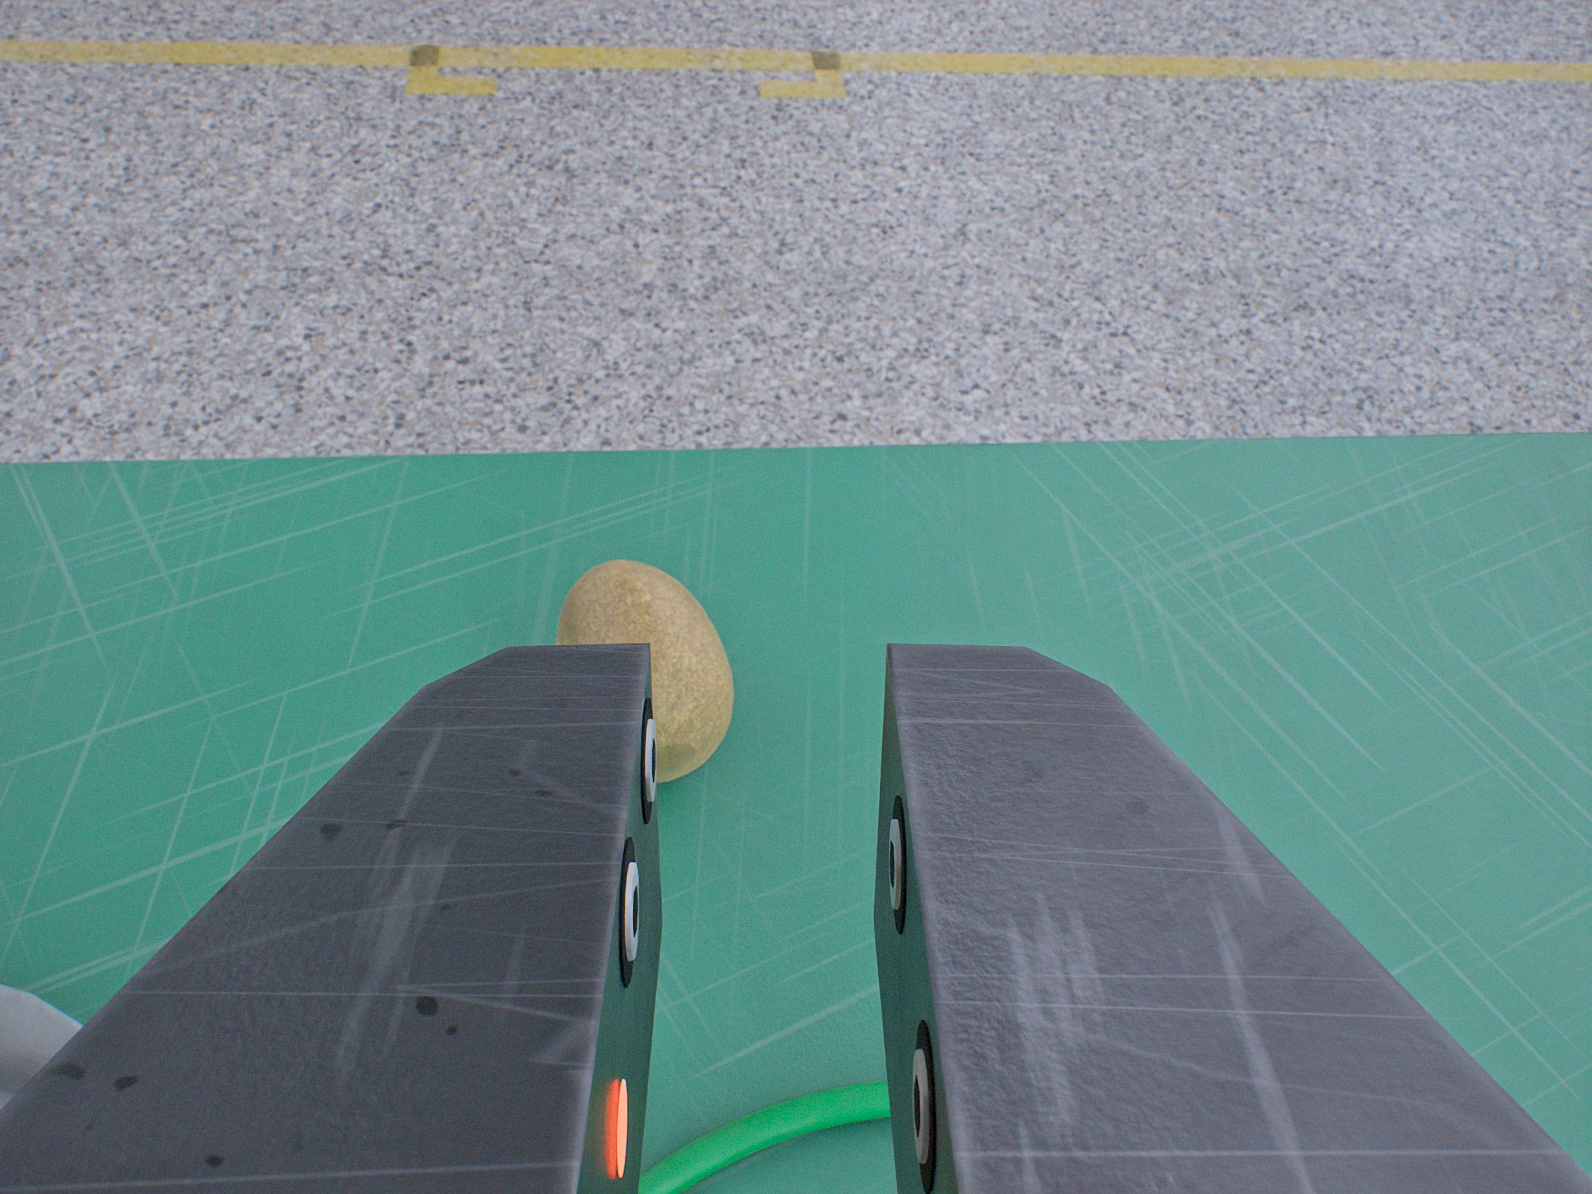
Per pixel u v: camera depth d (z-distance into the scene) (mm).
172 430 1474
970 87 1991
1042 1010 71
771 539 401
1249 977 74
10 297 1579
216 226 1681
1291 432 1604
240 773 342
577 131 1854
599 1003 71
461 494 402
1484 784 368
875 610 388
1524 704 385
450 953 74
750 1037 311
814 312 1668
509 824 83
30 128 1769
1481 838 358
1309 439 443
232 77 1869
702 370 1592
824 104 1937
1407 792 365
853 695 370
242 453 1462
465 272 1664
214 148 1773
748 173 1826
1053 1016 71
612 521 400
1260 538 416
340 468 405
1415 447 445
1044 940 75
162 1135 64
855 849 342
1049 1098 67
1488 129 2027
